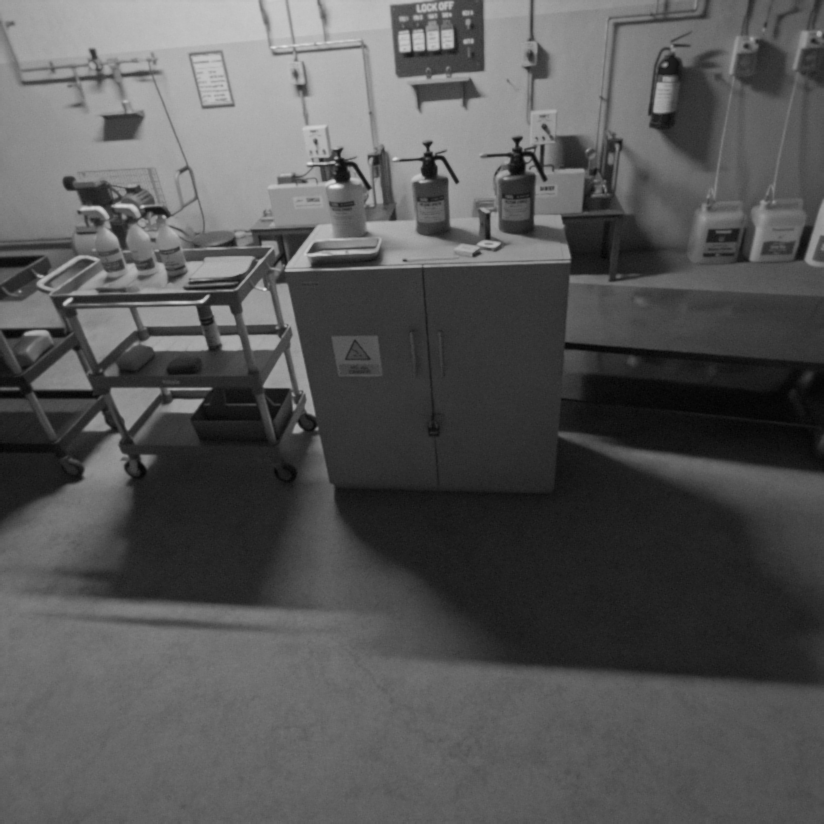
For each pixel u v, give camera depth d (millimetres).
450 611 1980
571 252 4454
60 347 2609
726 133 3883
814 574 1982
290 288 1965
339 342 2060
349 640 1922
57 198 4717
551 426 2153
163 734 1721
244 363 2419
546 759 1581
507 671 1792
